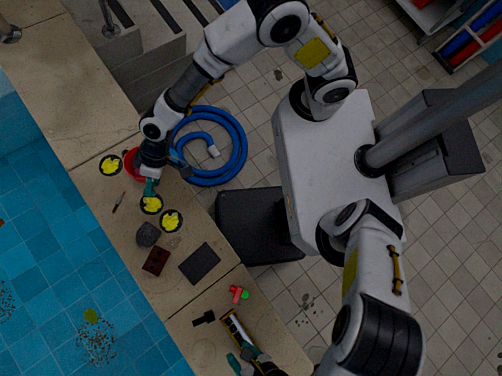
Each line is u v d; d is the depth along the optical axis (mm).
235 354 921
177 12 1859
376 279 432
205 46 511
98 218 969
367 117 836
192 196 1036
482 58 2635
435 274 2010
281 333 958
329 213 697
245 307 963
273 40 496
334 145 795
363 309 375
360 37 2486
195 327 924
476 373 1870
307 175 759
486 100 481
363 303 383
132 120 1079
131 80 1665
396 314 375
